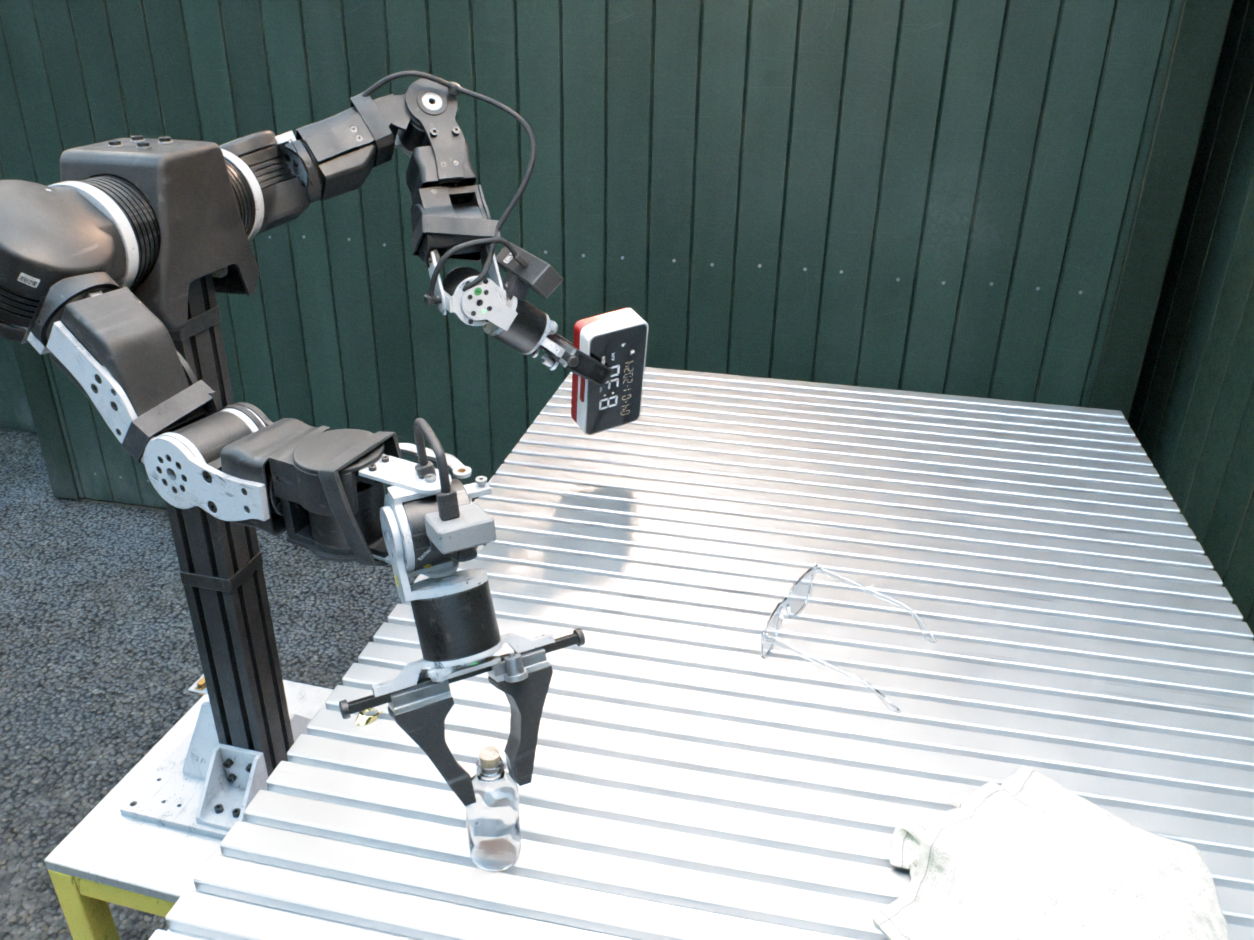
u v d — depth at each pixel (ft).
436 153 3.579
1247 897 2.350
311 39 6.971
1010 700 3.004
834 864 2.436
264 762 3.832
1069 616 3.432
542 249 7.309
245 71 7.171
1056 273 6.640
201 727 3.842
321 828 2.519
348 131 3.506
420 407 8.111
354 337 7.950
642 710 2.943
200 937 2.261
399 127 3.582
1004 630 3.331
